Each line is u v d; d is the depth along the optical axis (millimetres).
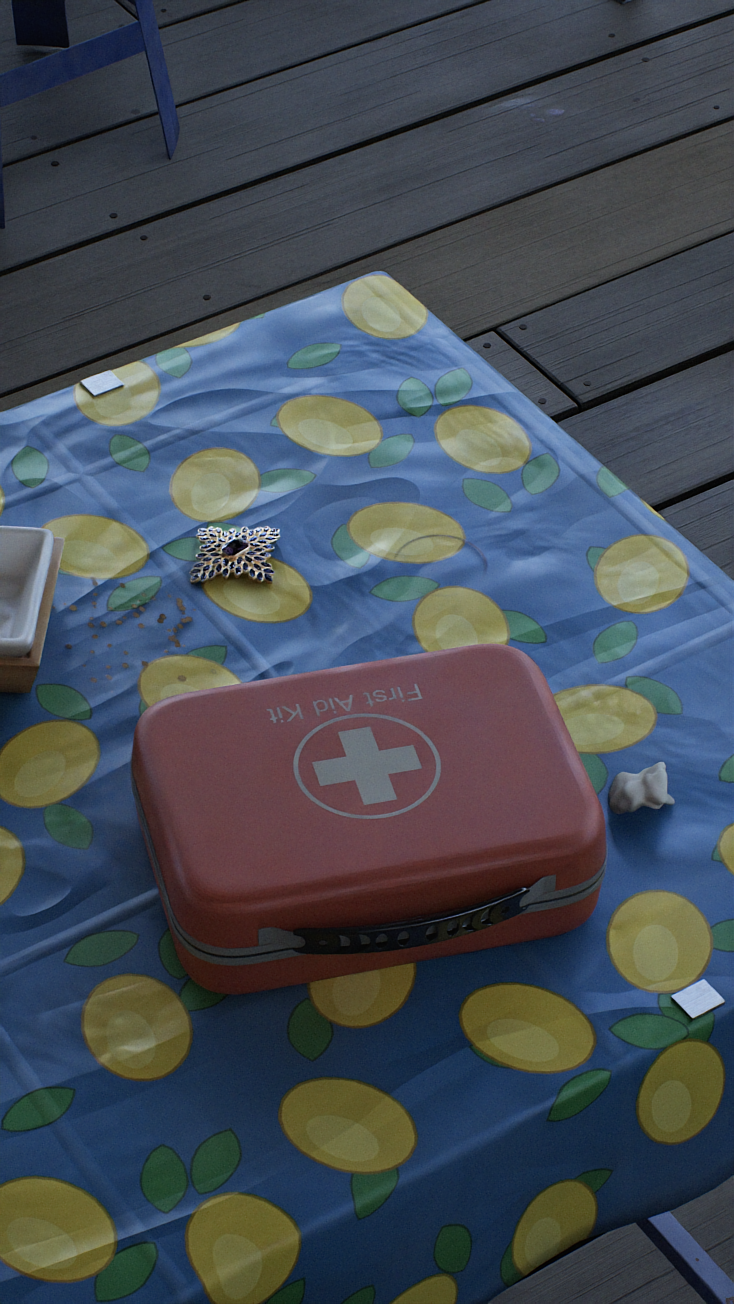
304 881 1705
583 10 3993
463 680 1825
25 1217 1635
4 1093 1698
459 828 1737
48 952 1775
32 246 3593
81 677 1948
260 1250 1621
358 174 3711
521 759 1778
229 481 2095
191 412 2151
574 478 2099
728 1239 2543
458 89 3850
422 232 3625
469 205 3663
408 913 1726
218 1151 1668
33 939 1782
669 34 3961
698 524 3227
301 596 2007
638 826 1853
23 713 1923
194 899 1700
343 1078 1707
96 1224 1632
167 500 2079
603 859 1761
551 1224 1764
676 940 1784
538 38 3941
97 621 1987
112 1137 1675
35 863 1827
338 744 1784
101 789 1874
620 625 1988
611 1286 2507
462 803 1751
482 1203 1706
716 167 3726
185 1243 1623
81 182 3693
